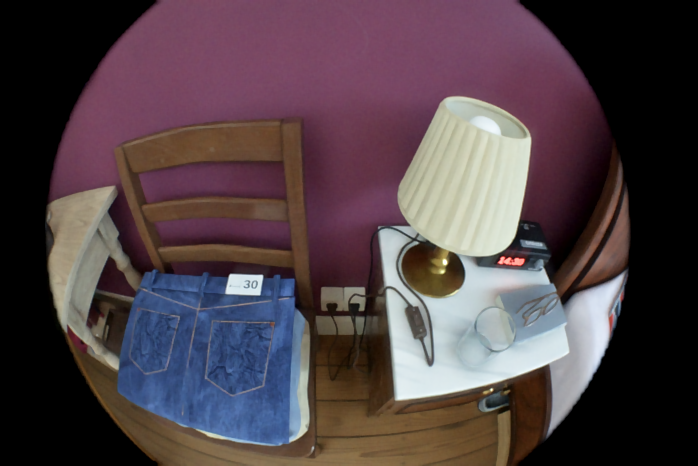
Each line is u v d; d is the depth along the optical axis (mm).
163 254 585
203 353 422
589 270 461
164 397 347
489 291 521
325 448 769
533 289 492
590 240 408
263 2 314
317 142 518
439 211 356
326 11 336
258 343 442
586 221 659
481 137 284
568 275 492
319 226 678
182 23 310
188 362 404
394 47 382
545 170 538
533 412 495
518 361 406
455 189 332
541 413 449
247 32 354
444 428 801
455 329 467
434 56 387
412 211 396
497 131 316
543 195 594
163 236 702
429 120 479
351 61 403
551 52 307
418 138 508
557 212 636
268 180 579
